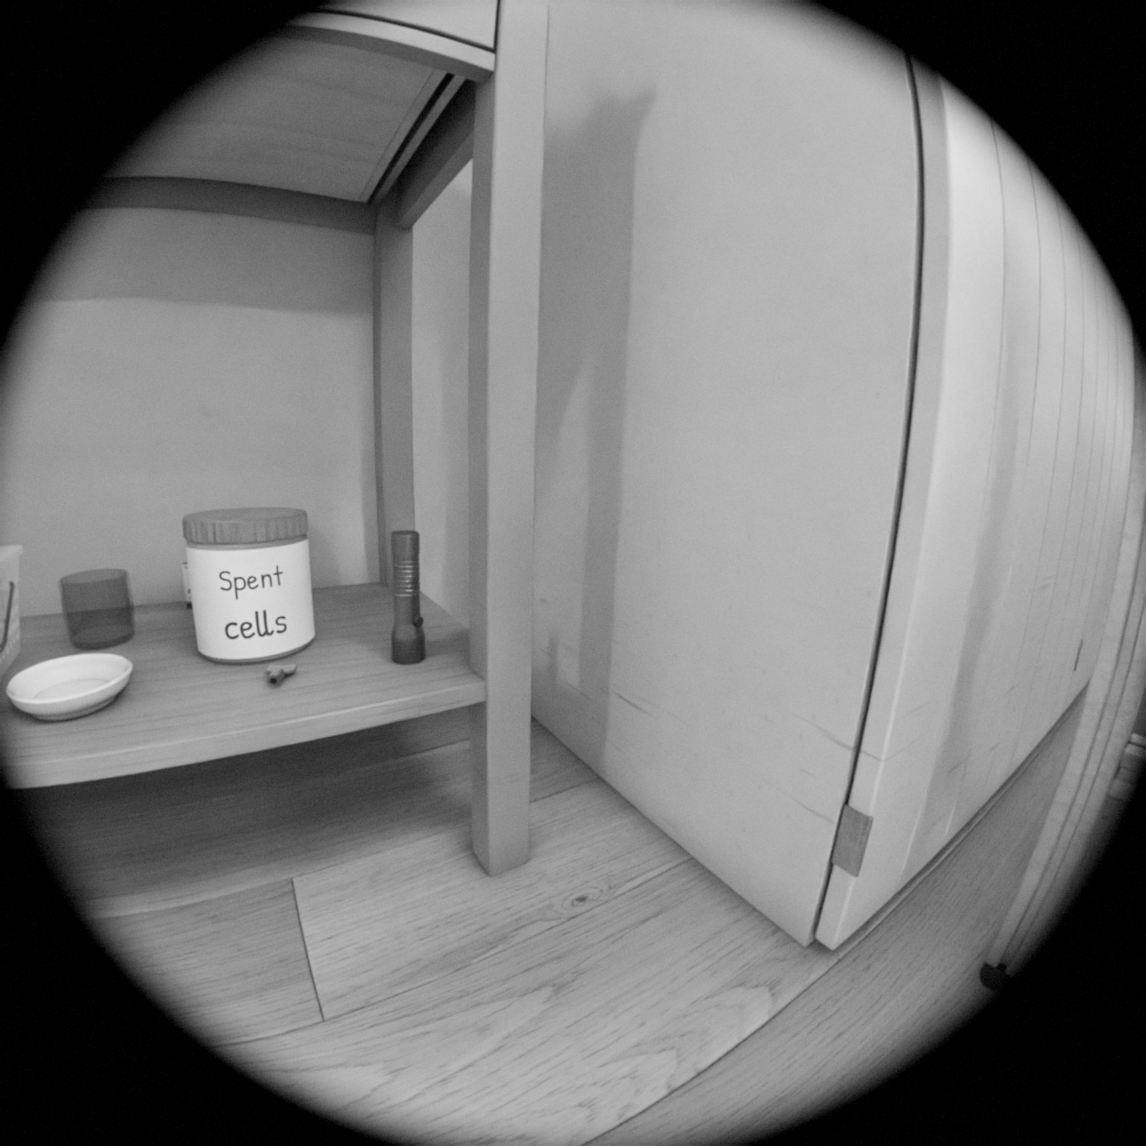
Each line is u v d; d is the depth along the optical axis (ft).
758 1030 1.020
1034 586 1.508
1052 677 1.965
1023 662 1.598
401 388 2.093
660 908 1.375
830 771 1.163
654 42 1.389
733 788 1.419
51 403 1.590
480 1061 0.947
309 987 1.074
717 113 1.245
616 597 1.803
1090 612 2.286
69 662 1.161
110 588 1.809
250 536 1.314
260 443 2.013
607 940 1.270
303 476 2.124
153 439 1.806
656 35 1.377
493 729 1.376
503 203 1.127
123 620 1.650
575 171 1.793
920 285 0.936
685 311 1.426
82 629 1.537
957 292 0.889
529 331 1.222
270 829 1.590
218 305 1.833
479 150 1.148
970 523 1.087
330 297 2.042
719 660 1.430
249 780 1.828
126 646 1.435
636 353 1.613
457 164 1.490
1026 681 1.680
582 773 2.002
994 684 1.436
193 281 1.769
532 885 1.448
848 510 1.087
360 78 1.152
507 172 1.116
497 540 1.280
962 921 1.262
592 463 1.859
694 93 1.297
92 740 0.945
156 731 1.011
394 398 2.085
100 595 1.792
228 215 1.779
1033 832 1.588
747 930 1.297
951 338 0.899
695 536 1.469
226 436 1.942
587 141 1.717
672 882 1.470
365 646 1.553
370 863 1.491
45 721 0.981
